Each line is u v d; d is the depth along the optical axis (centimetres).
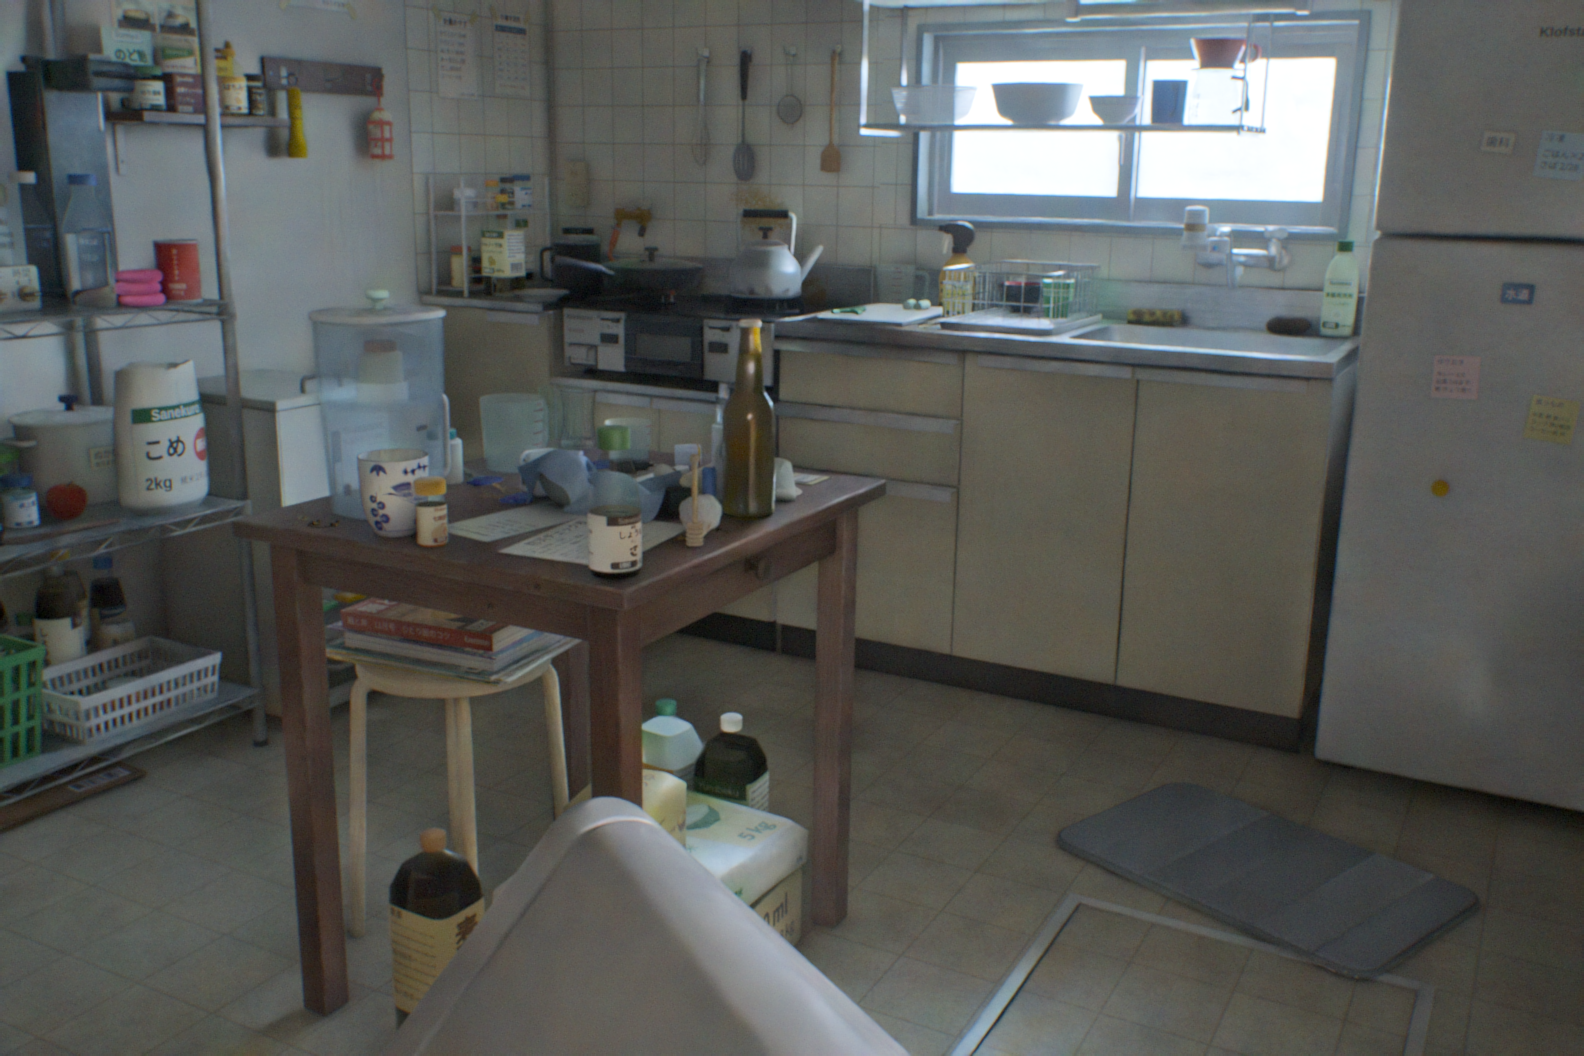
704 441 341.9
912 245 363.3
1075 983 208.6
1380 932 220.6
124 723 261.9
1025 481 305.6
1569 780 258.3
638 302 361.6
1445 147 247.0
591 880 63.0
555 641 212.4
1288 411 277.1
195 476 267.3
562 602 163.3
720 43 377.2
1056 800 269.0
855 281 371.5
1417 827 260.5
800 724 303.3
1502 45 239.9
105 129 265.6
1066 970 211.9
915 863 243.6
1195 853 245.5
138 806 259.7
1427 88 246.4
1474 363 251.5
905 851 247.8
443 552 166.9
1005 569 311.9
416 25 357.9
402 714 304.9
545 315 355.9
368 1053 189.3
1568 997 207.2
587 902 62.2
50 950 212.4
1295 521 280.7
